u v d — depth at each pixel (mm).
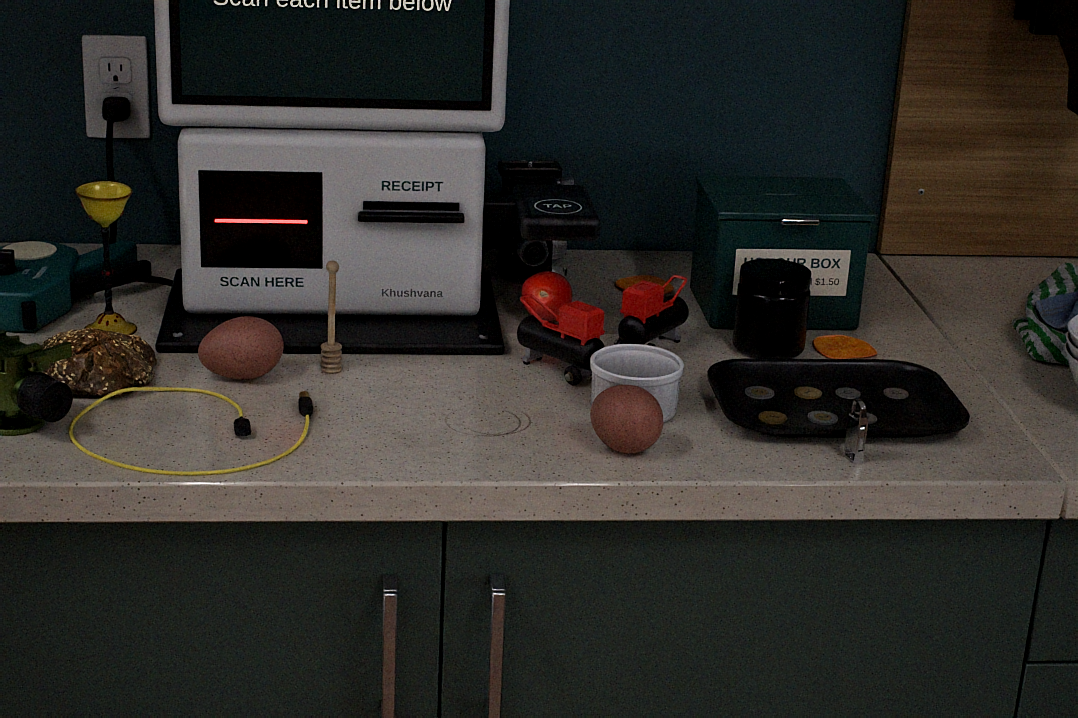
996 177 2076
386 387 1669
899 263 2078
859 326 1877
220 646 1554
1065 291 1857
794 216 1801
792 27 2003
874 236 2109
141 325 1788
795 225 1811
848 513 1535
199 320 1775
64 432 1545
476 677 1590
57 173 1988
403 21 1707
